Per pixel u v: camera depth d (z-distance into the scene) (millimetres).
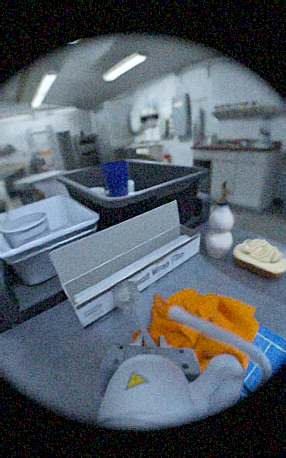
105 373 150
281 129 2052
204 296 335
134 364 133
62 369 251
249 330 257
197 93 2816
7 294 320
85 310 298
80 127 6216
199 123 2964
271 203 2569
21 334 310
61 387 226
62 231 395
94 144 5996
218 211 395
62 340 297
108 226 504
